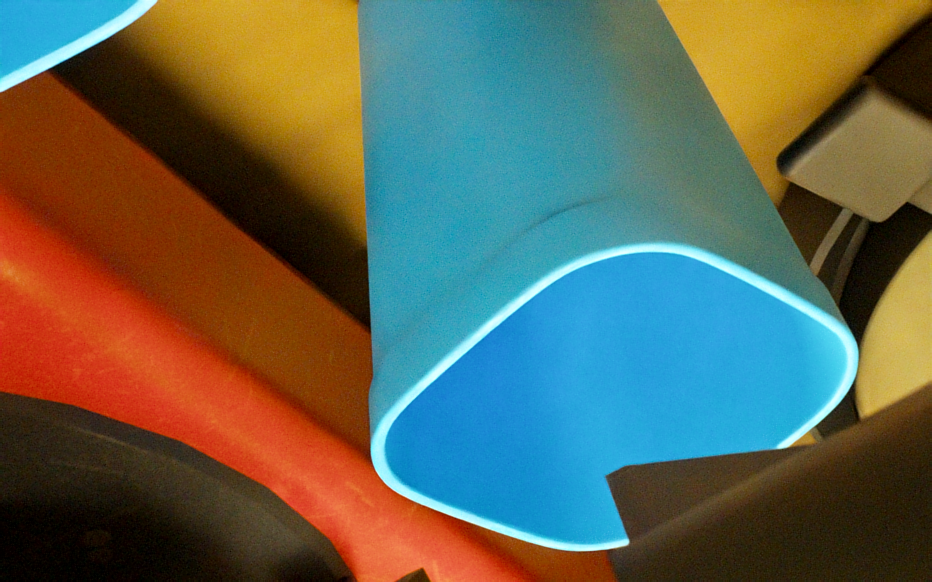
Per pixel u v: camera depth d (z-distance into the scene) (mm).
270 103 356
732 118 383
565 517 306
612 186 260
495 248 264
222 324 321
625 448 314
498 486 300
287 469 334
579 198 259
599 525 307
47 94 305
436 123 288
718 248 257
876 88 325
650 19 306
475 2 297
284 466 333
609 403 319
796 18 364
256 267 345
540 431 315
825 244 383
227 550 343
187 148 361
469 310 261
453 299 265
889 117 329
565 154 266
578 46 285
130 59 341
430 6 304
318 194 377
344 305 404
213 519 335
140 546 337
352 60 352
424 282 274
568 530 305
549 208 260
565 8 292
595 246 251
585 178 262
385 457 277
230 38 342
